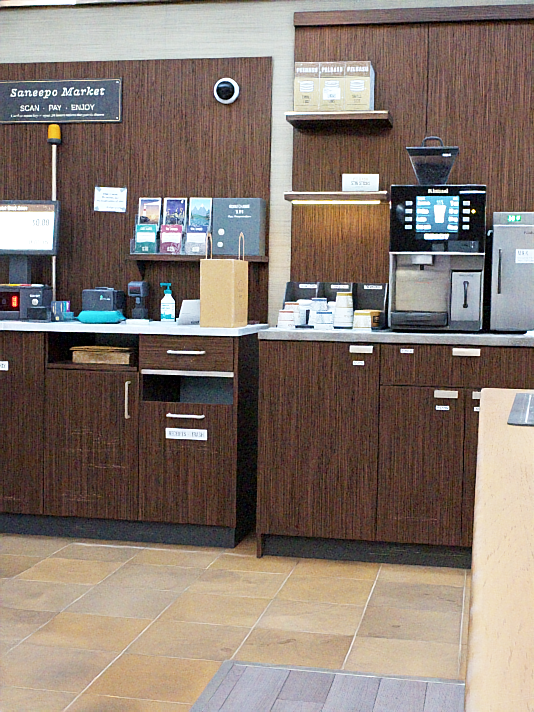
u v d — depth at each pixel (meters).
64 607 3.527
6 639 3.201
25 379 4.424
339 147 4.670
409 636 3.293
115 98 4.856
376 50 4.614
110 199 4.896
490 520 0.686
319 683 2.889
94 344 4.942
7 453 4.459
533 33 4.483
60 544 4.375
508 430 1.130
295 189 4.719
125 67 4.847
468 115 4.554
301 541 4.221
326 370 4.091
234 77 4.752
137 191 4.870
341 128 4.664
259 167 4.753
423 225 4.076
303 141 4.700
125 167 4.875
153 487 4.342
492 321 4.123
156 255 4.724
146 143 4.849
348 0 4.647
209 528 4.378
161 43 4.822
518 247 4.088
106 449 4.372
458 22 4.541
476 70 4.537
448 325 4.106
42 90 4.923
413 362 4.024
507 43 4.506
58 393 4.399
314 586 3.825
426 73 4.579
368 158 4.648
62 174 4.936
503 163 4.537
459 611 3.558
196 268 4.837
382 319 4.407
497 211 4.554
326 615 3.489
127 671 2.954
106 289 4.769
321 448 4.112
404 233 4.093
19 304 4.711
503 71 4.516
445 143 4.580
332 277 4.709
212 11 4.768
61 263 4.962
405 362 4.030
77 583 3.811
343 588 3.806
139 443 4.343
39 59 4.940
